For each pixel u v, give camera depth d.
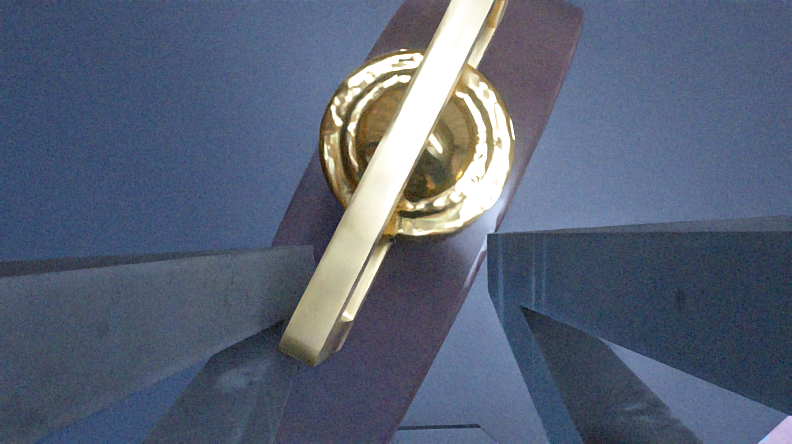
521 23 0.127
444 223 0.087
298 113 0.522
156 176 0.518
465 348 0.535
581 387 0.069
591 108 0.534
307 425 0.124
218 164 0.520
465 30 0.073
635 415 0.065
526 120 0.114
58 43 0.510
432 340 0.111
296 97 0.521
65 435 0.520
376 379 0.114
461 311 0.534
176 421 0.068
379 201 0.071
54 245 0.515
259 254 0.073
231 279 0.064
